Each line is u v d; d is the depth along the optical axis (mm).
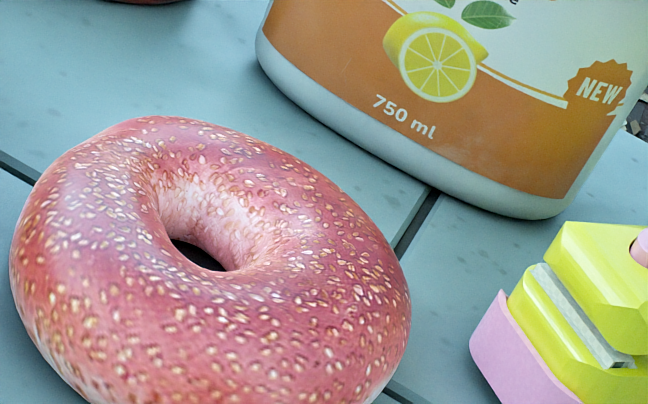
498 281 328
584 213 378
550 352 272
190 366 223
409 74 337
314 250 258
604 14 316
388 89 341
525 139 337
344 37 340
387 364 249
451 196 355
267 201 273
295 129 350
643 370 271
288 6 350
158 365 223
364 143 351
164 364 223
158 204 268
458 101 335
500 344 282
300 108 360
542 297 278
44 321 230
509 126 335
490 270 331
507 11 321
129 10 366
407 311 262
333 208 275
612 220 382
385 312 251
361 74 342
